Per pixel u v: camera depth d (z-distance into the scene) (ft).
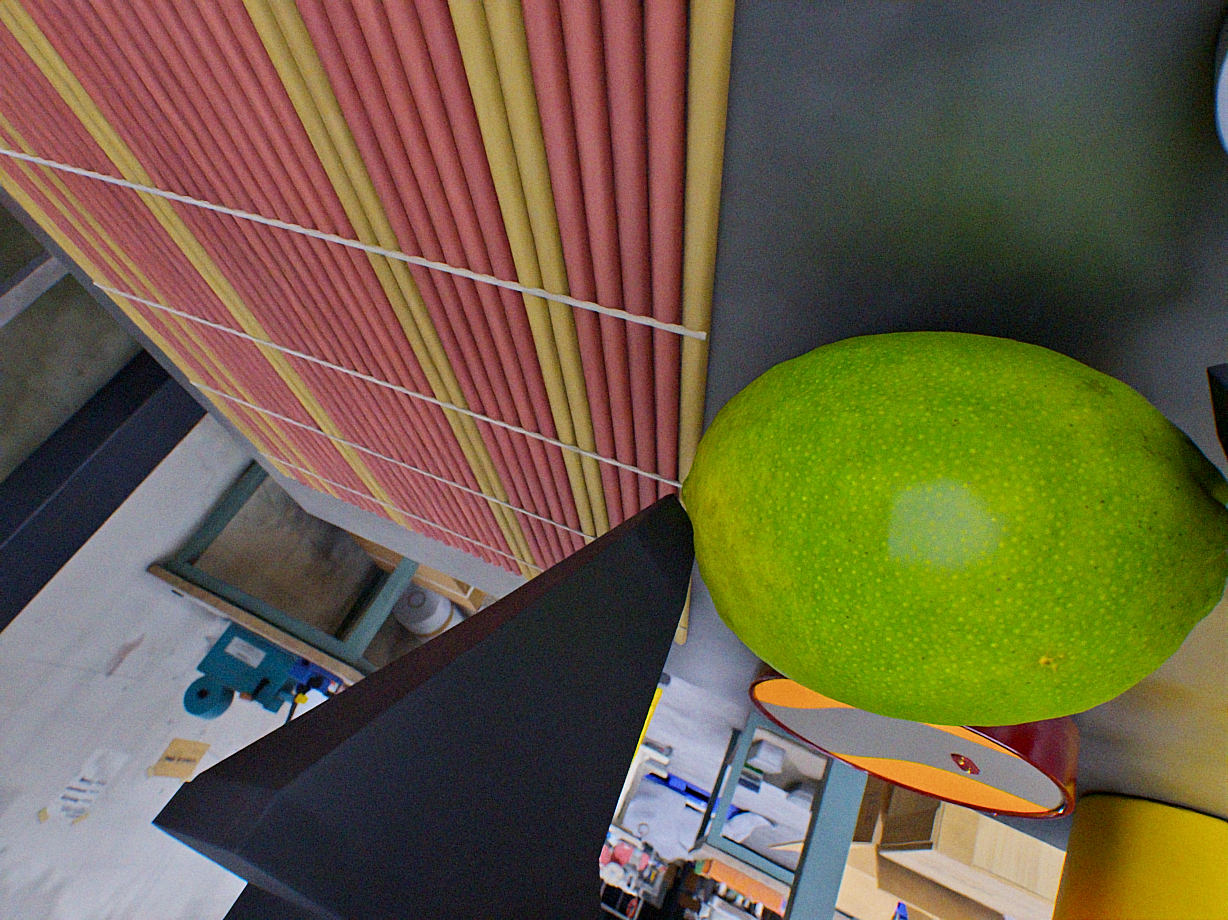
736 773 8.109
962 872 3.862
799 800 11.047
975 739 0.565
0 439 4.604
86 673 5.843
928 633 0.233
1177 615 0.224
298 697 5.497
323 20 0.329
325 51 0.340
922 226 0.285
